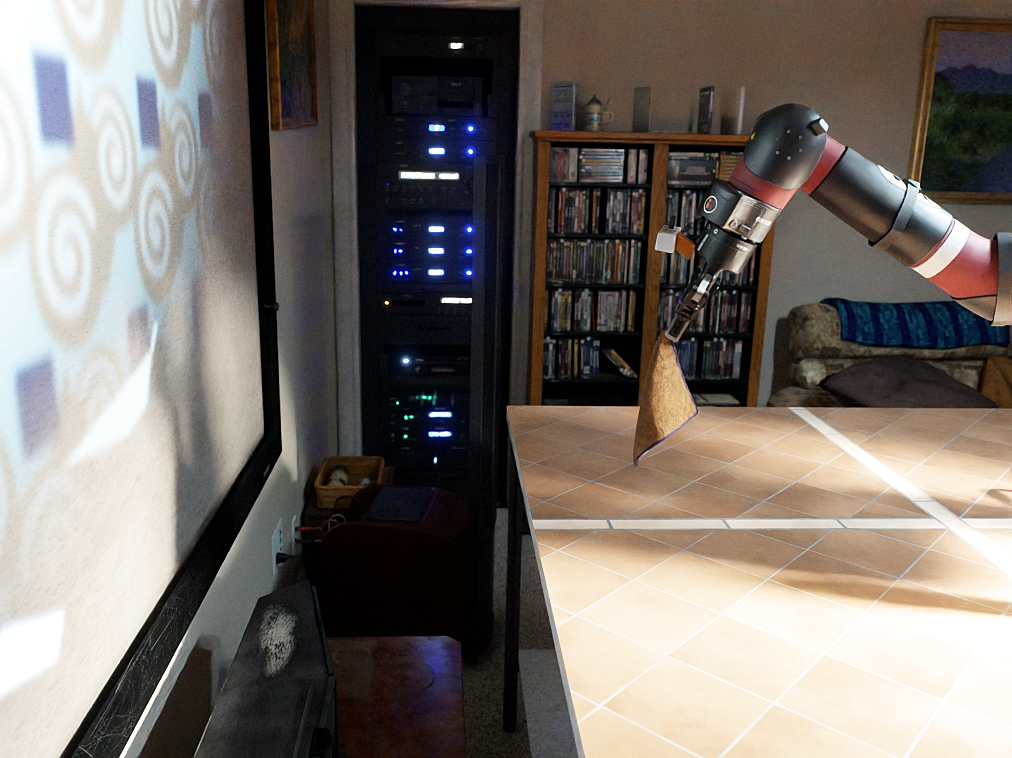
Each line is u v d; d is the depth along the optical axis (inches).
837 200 49.92
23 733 37.66
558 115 131.12
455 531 102.29
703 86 135.67
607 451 72.55
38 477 38.95
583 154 129.51
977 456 73.36
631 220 132.34
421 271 142.99
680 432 78.04
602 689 40.01
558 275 133.63
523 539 138.95
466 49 135.06
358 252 141.25
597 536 56.19
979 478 68.19
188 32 61.79
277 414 90.23
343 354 141.65
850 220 50.40
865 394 113.43
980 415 85.48
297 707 52.15
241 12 78.21
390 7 132.95
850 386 114.70
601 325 135.99
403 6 132.98
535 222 131.96
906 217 48.77
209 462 68.04
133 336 50.97
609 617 46.31
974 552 55.09
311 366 125.52
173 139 58.44
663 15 132.73
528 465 68.84
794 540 56.25
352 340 141.41
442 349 152.70
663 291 135.36
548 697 83.39
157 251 55.24
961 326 132.57
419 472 151.36
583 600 48.03
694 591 49.30
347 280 139.00
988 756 36.05
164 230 56.62
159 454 55.83
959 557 54.33
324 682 54.70
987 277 48.78
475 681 101.14
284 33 98.72
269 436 87.79
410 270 142.84
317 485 115.69
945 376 123.57
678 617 46.46
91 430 44.87
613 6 131.95
